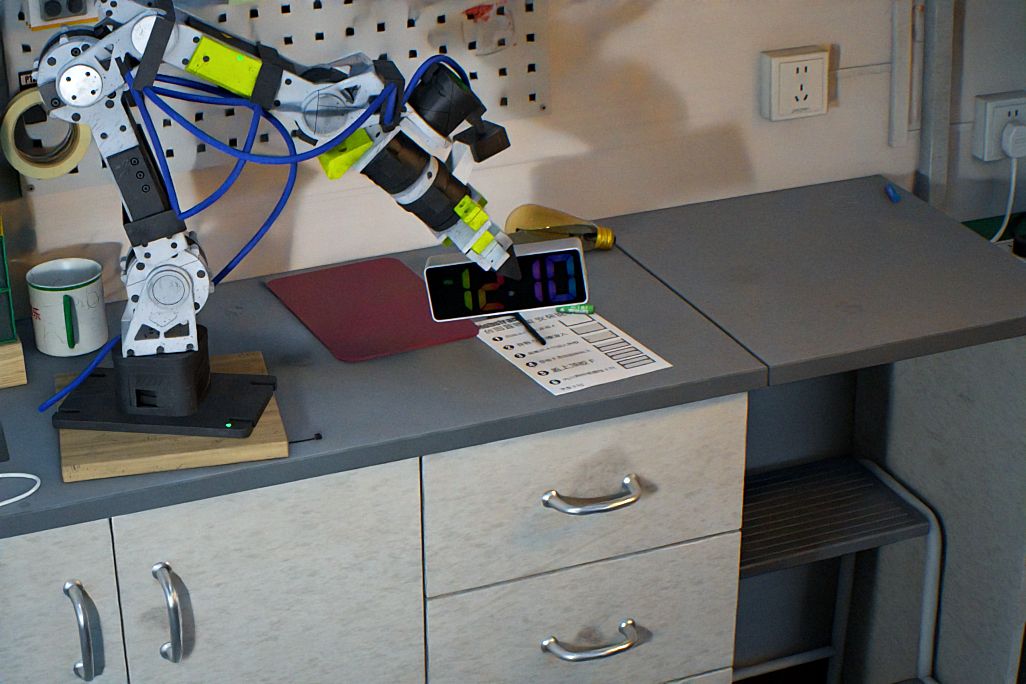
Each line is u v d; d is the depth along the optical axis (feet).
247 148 6.319
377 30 7.747
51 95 6.358
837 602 9.264
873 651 9.208
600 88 8.057
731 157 8.327
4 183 7.701
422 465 6.877
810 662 9.630
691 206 8.340
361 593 7.040
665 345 7.158
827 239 7.899
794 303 7.377
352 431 6.804
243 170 7.888
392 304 7.675
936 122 8.336
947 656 8.528
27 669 6.879
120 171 6.464
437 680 7.279
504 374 7.075
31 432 7.044
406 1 7.636
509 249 6.588
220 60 6.293
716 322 7.292
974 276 7.452
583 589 7.248
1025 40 8.389
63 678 6.926
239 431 6.695
